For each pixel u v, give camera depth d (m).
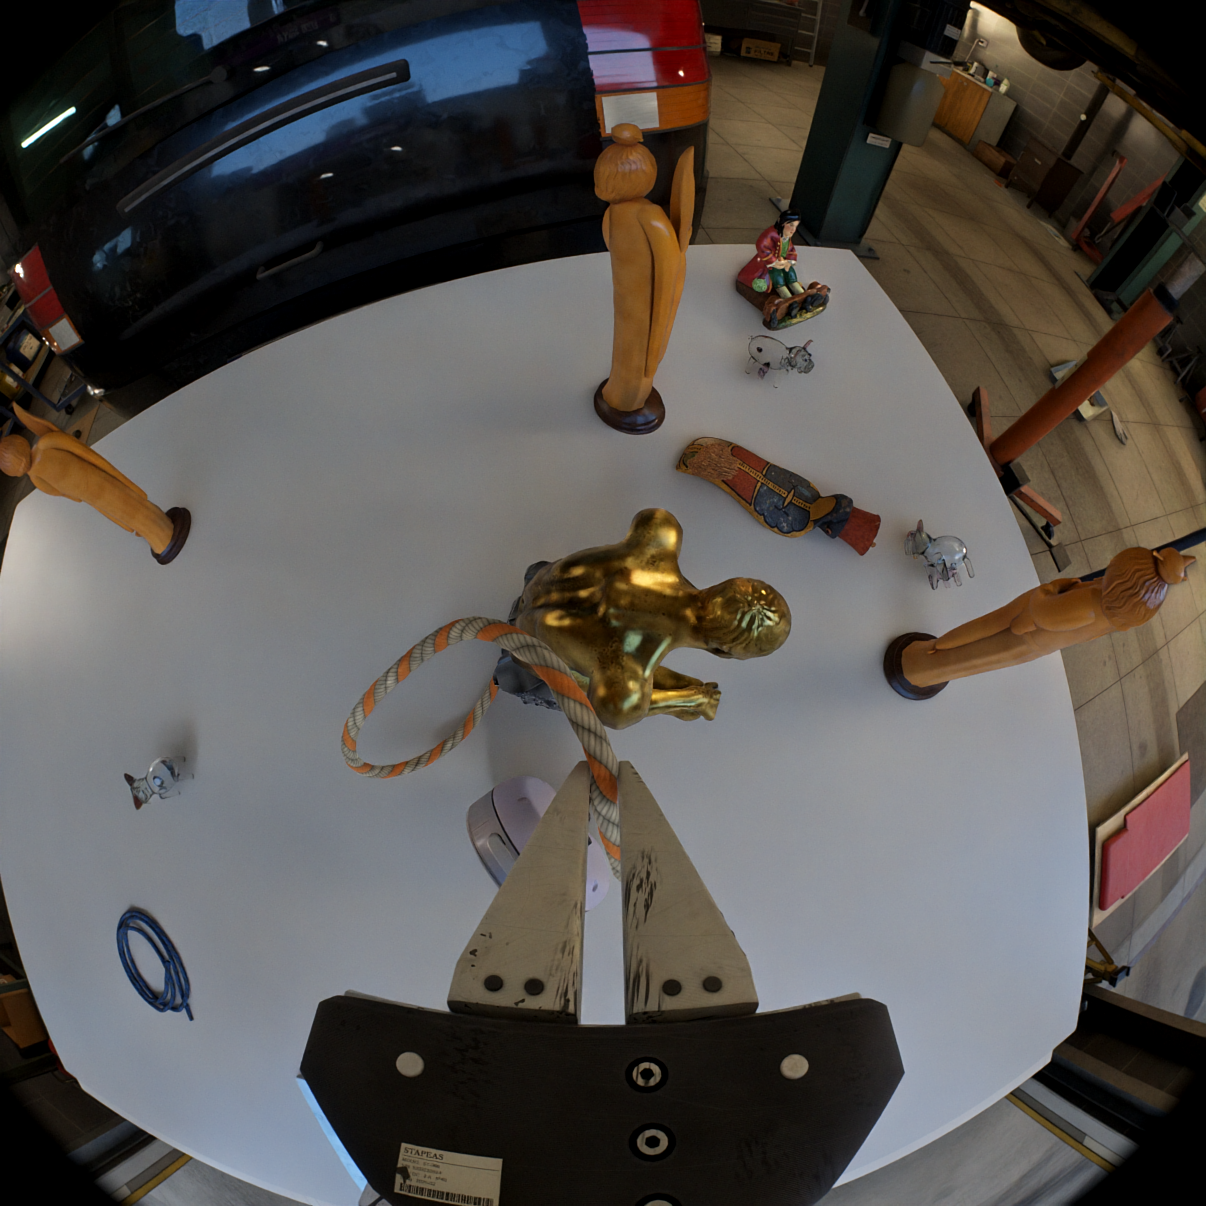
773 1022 0.067
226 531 0.466
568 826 0.144
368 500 0.468
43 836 0.339
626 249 0.282
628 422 0.464
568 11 0.356
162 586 0.450
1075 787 0.349
